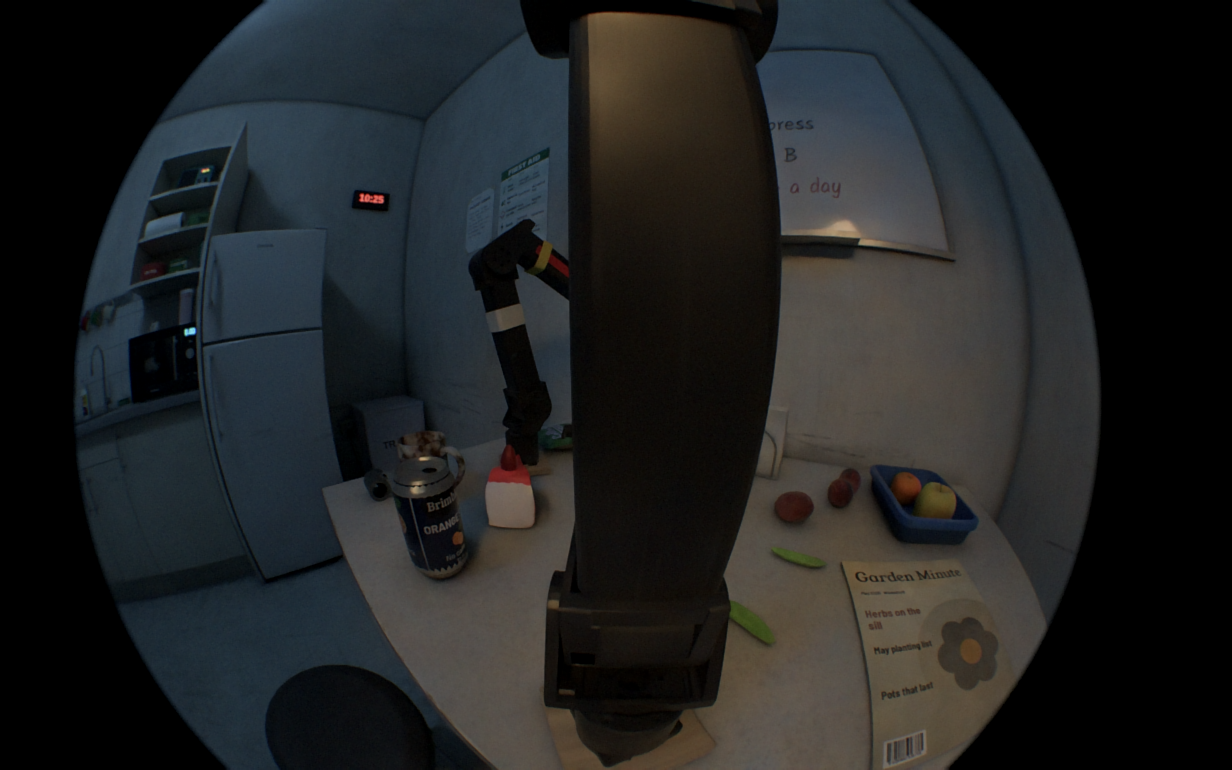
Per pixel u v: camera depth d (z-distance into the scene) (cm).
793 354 58.5
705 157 5.2
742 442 7.2
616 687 11.1
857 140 34.6
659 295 6.3
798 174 47.0
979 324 27.0
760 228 5.6
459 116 123.0
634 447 7.4
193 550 46.4
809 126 40.7
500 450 67.4
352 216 138.2
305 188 106.4
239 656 33.2
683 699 9.7
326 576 96.3
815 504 40.0
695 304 6.3
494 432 130.8
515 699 15.4
